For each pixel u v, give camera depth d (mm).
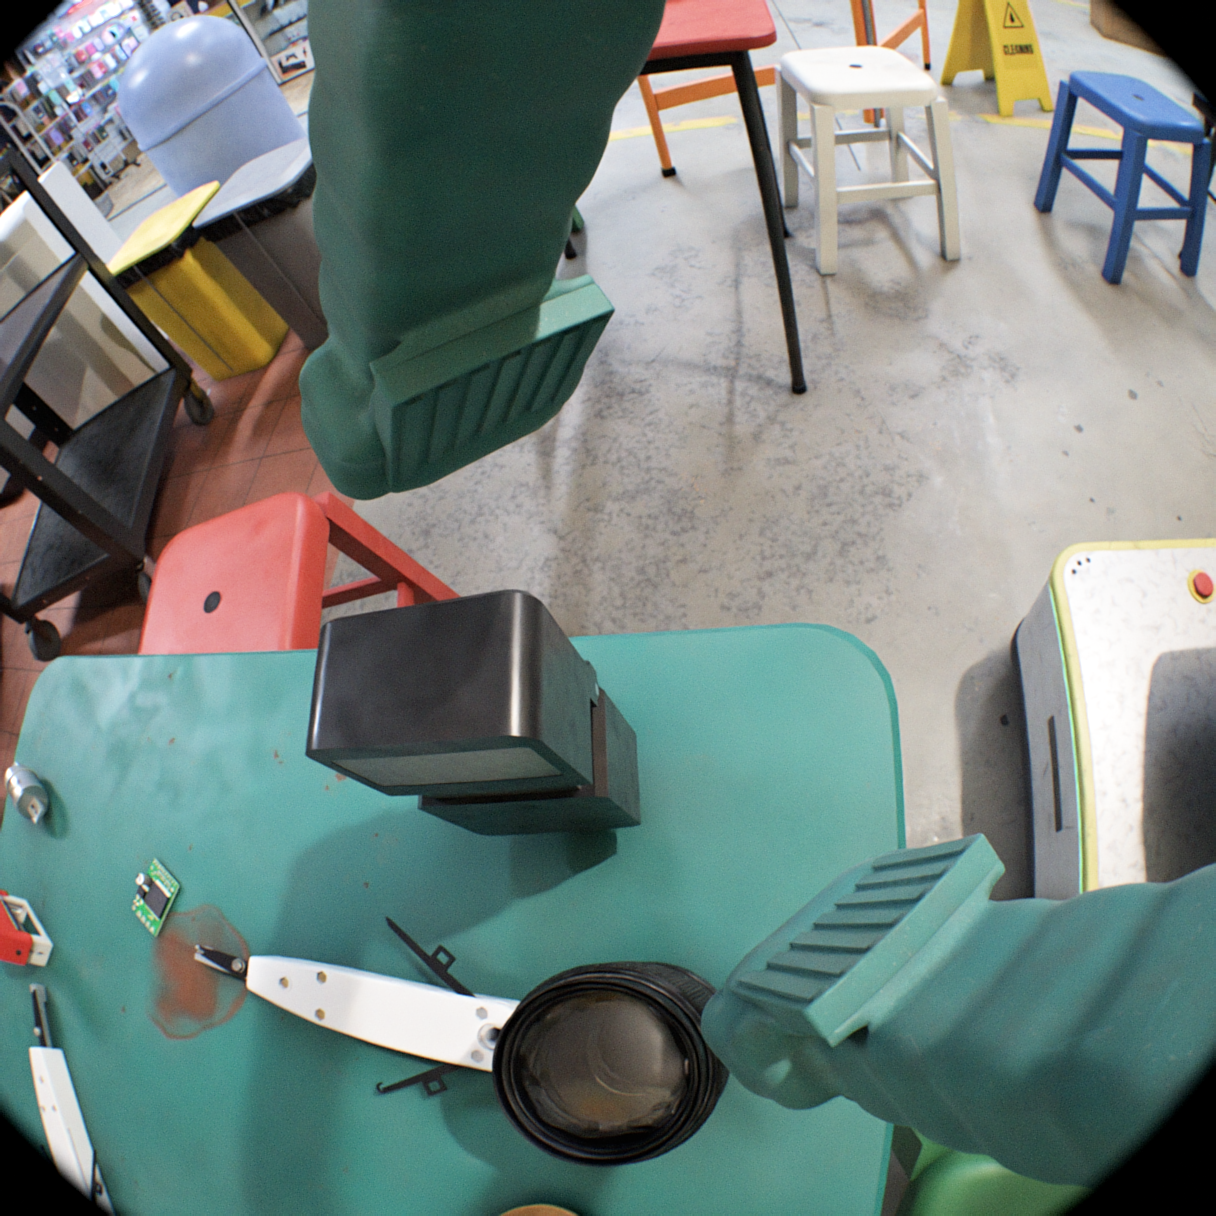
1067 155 1184
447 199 69
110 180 4972
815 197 1267
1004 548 1012
